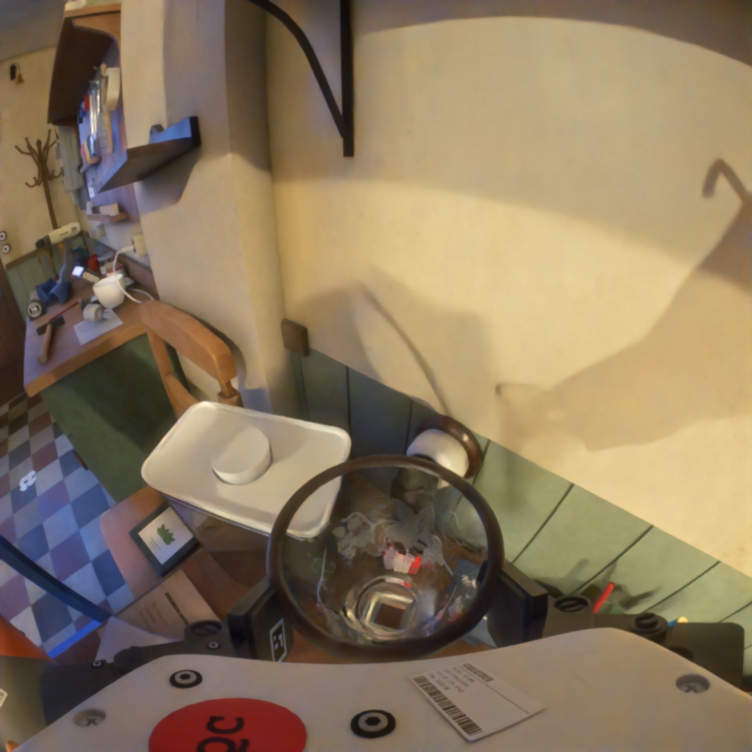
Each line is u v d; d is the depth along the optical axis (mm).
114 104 466
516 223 209
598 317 199
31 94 977
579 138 149
